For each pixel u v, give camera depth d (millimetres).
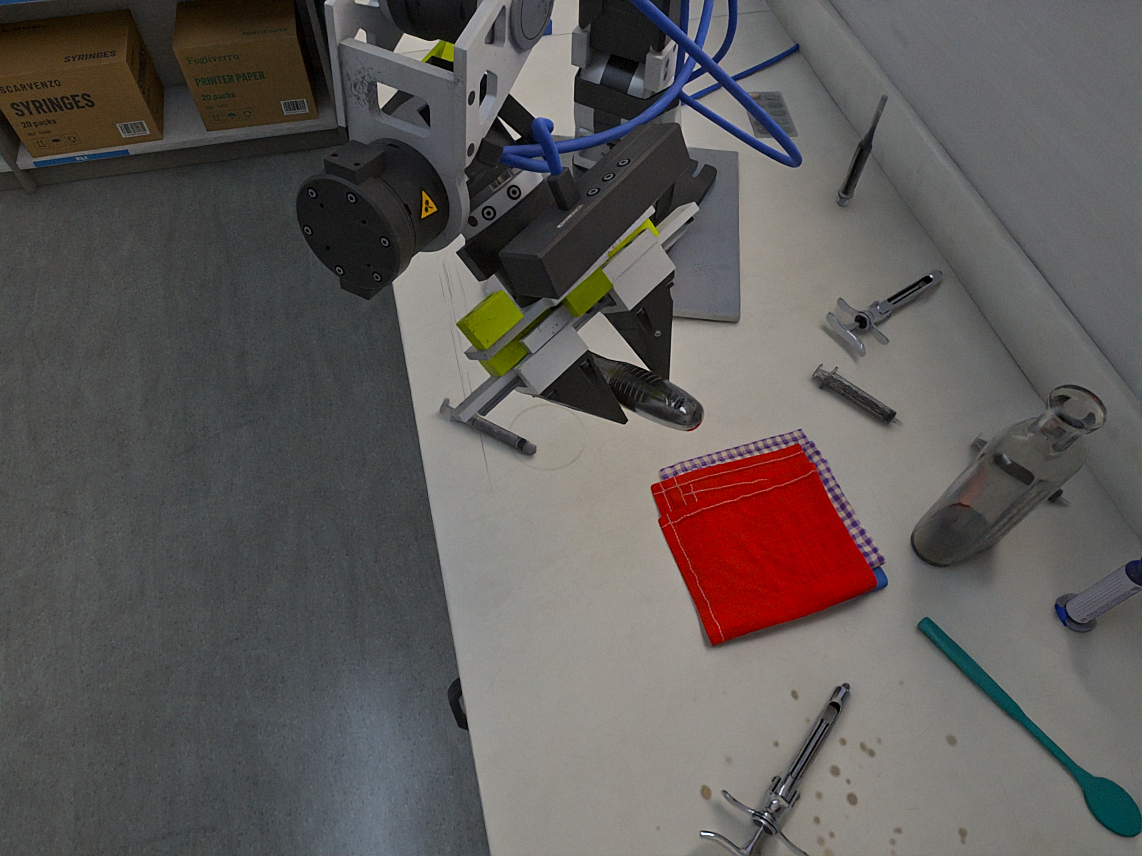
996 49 697
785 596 583
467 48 346
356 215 374
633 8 583
